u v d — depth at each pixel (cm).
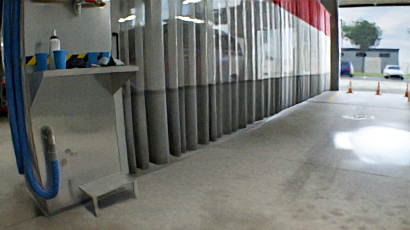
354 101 617.8
